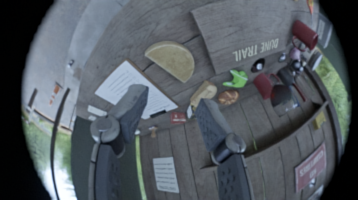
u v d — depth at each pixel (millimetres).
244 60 238
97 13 366
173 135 668
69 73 687
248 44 189
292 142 262
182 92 356
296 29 101
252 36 167
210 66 269
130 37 152
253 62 269
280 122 352
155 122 561
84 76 178
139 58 203
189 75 251
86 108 304
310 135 187
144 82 270
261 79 316
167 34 169
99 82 221
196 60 244
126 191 450
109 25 110
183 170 518
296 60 218
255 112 459
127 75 231
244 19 131
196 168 490
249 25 142
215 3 107
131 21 123
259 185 266
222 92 393
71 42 402
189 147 574
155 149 691
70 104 1200
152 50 167
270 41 173
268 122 395
